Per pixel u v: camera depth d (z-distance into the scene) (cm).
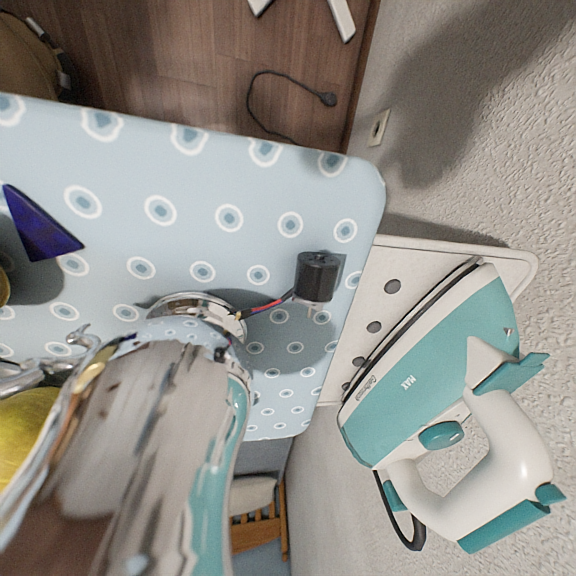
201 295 14.8
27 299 13.8
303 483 122.7
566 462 21.1
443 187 37.0
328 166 11.9
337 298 17.3
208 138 10.6
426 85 42.1
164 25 62.2
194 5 60.9
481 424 15.9
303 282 12.9
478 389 16.0
